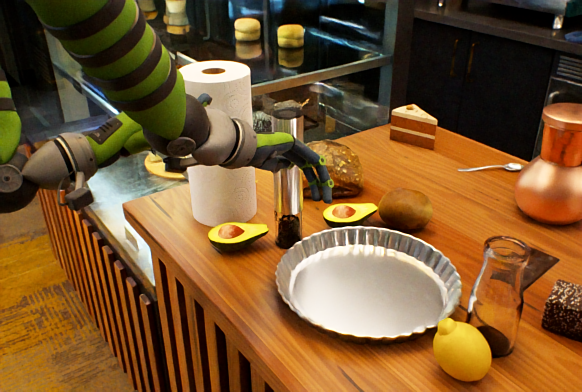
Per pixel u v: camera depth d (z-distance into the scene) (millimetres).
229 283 919
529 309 858
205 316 1027
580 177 1008
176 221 1087
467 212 1102
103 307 1798
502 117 2609
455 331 714
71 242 1935
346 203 1137
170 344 1289
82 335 2148
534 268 934
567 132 974
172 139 647
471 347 703
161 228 1066
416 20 2856
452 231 1044
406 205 1004
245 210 1067
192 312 1084
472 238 1024
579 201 1009
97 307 1888
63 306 2294
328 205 1131
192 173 1034
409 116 1350
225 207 1044
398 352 784
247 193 1056
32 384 1947
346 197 1159
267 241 1023
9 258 2587
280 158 848
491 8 2788
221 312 861
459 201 1138
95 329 2175
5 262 2561
